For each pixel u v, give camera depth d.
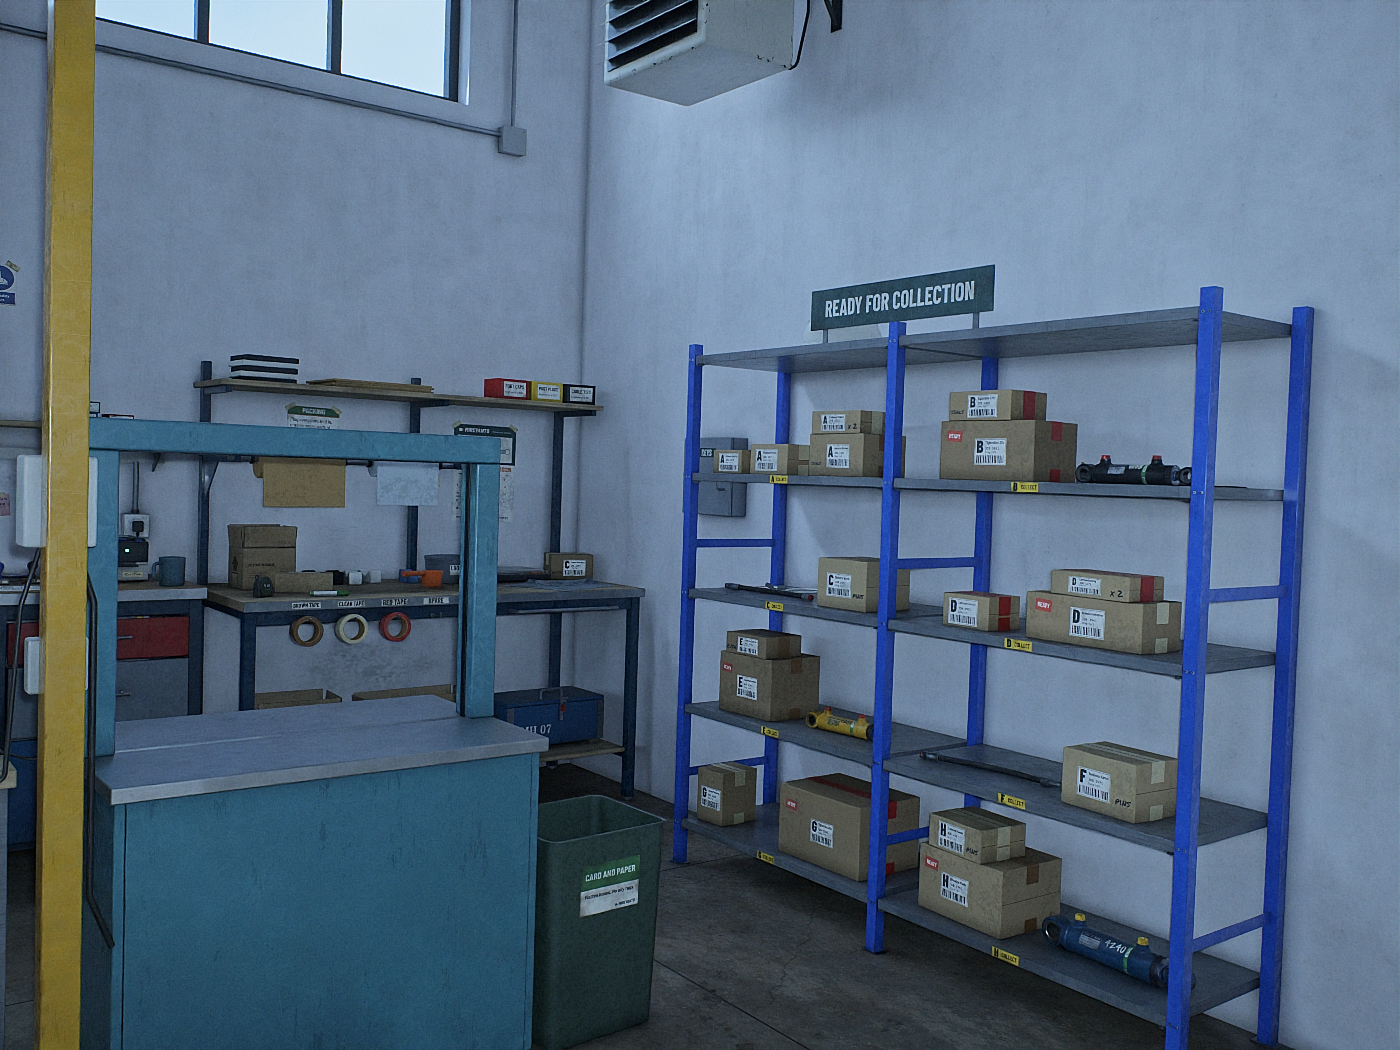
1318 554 2.946
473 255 5.284
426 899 2.479
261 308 4.755
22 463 1.982
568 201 5.554
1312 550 2.958
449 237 5.213
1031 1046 2.955
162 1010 2.180
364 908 2.400
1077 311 3.494
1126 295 3.368
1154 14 3.304
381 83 5.105
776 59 4.059
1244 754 3.092
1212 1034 3.053
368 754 2.405
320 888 2.344
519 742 2.568
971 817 3.386
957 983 3.315
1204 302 2.706
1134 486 2.847
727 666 4.132
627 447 5.328
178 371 4.583
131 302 4.474
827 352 3.691
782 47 4.071
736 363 4.138
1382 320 2.832
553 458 5.537
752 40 3.993
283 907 2.303
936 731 3.909
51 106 1.929
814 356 3.822
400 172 5.069
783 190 4.514
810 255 4.394
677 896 3.931
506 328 5.396
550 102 5.475
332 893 2.359
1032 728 3.611
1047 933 3.200
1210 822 2.930
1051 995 3.257
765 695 3.983
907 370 4.016
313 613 4.249
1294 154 2.998
